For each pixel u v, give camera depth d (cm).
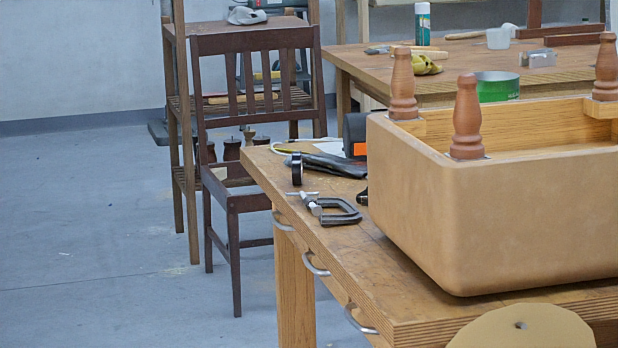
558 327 167.5
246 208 383.4
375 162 193.3
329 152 261.2
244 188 551.9
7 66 668.9
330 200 218.7
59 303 411.2
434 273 169.8
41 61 673.3
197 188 443.6
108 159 617.0
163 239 479.2
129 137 666.9
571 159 165.5
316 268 214.6
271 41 426.8
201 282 427.6
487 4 738.5
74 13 671.5
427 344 163.9
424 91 395.0
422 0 658.2
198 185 448.6
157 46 689.1
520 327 167.3
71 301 412.8
